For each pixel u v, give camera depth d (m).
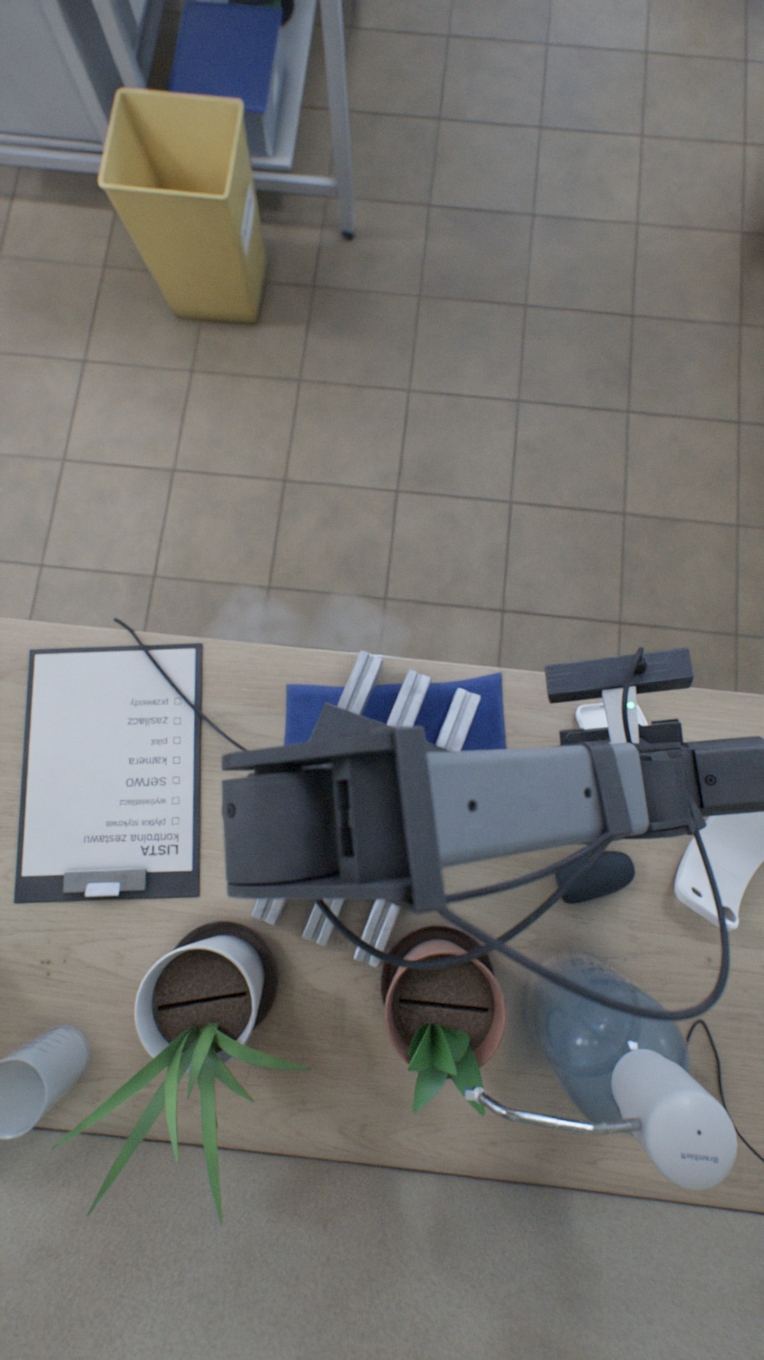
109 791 0.749
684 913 0.731
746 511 1.734
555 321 1.834
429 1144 0.689
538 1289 0.541
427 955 0.614
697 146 1.936
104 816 0.745
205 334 1.824
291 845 0.312
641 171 1.921
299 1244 0.562
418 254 1.871
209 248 1.562
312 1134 0.690
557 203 1.902
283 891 0.301
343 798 0.310
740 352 1.819
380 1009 0.712
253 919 0.729
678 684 0.523
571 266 1.865
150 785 0.751
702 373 1.806
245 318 1.804
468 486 1.744
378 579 1.698
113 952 0.722
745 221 1.892
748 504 1.738
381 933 0.696
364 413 1.782
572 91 1.970
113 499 1.736
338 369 1.805
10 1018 0.710
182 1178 0.635
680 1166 0.426
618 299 1.846
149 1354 0.444
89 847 0.738
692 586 1.697
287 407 1.784
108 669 0.775
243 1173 0.652
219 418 1.778
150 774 0.753
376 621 1.678
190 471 1.752
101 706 0.767
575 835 0.354
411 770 0.284
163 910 0.730
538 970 0.274
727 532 1.724
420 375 1.802
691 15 2.021
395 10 2.021
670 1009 0.713
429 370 1.805
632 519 1.729
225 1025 0.624
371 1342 0.472
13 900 0.731
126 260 1.865
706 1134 0.429
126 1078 0.699
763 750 0.443
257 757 0.317
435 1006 0.631
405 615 1.681
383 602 1.687
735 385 1.800
